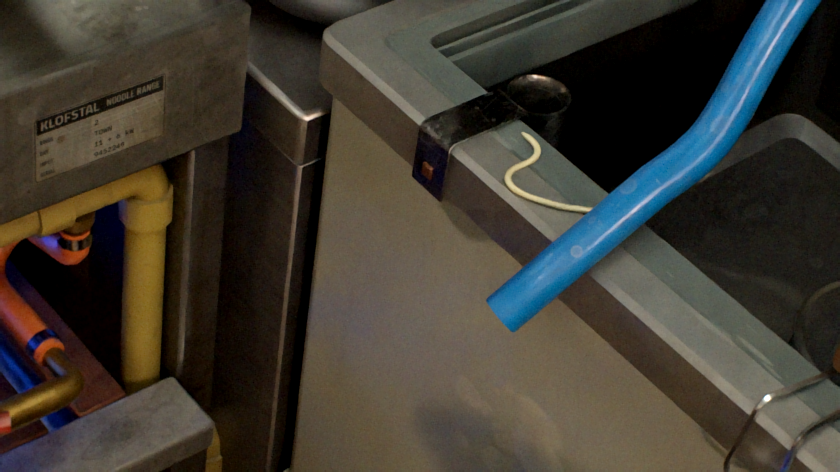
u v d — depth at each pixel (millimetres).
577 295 923
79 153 1035
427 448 1104
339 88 1028
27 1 1045
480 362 1027
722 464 891
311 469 1233
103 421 1193
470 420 1056
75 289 1393
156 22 1045
